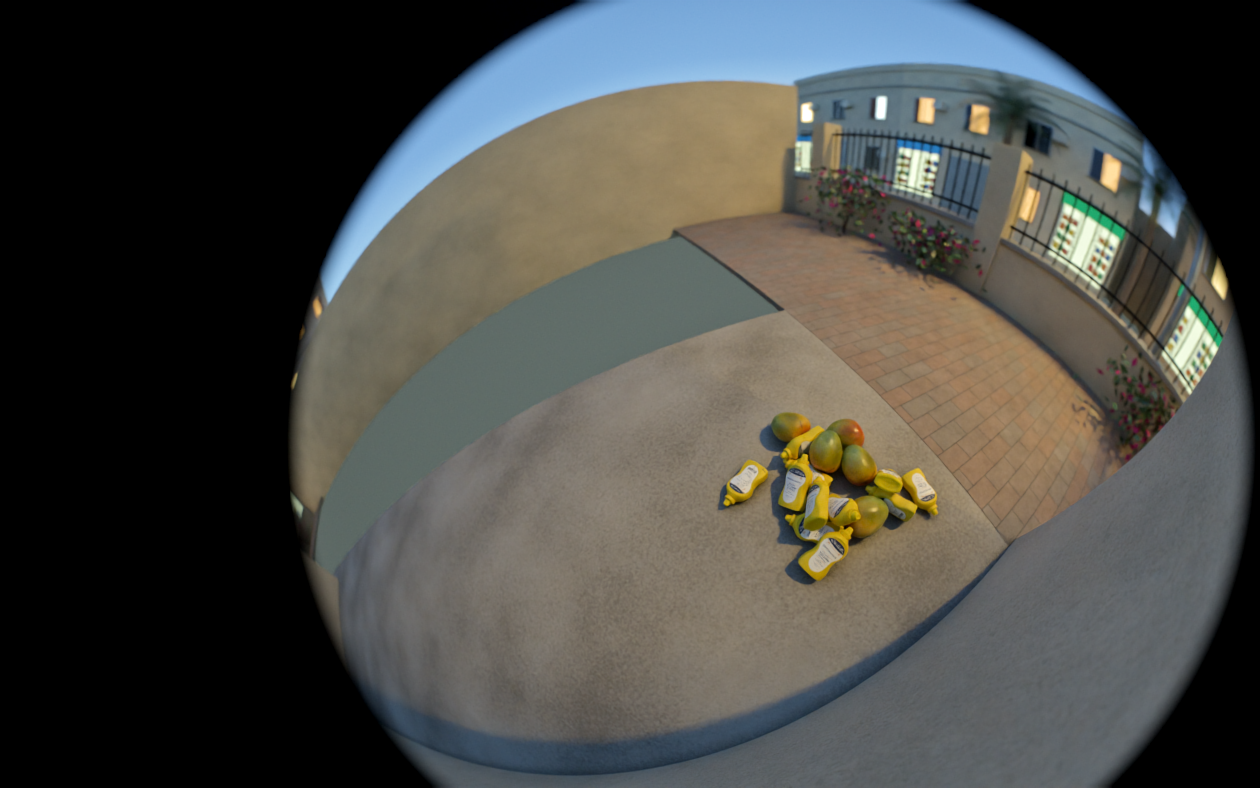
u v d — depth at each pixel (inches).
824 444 38.47
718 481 41.51
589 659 25.76
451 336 94.75
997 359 61.05
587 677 24.22
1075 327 55.87
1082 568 12.38
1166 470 7.28
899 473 42.02
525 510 37.42
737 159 115.39
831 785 8.97
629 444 45.37
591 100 50.14
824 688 25.38
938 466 42.60
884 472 36.50
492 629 24.83
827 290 77.13
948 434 46.31
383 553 23.76
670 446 45.12
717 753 19.80
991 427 47.36
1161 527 5.57
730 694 25.01
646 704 23.31
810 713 23.37
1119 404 47.30
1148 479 9.59
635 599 31.28
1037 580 17.82
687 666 26.81
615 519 37.63
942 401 51.05
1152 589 3.92
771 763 14.61
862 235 121.72
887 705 16.83
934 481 41.04
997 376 56.78
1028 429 47.20
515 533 34.87
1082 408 52.16
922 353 60.00
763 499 39.88
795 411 49.25
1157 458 9.26
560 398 52.57
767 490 40.68
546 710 19.70
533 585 30.48
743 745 20.45
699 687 25.34
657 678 25.55
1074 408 51.90
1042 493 38.44
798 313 68.49
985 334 68.19
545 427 47.90
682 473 42.25
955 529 36.28
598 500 39.27
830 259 94.38
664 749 19.78
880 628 29.32
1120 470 15.85
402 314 58.42
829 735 16.32
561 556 33.68
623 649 27.26
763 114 94.52
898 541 35.85
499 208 68.61
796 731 19.90
